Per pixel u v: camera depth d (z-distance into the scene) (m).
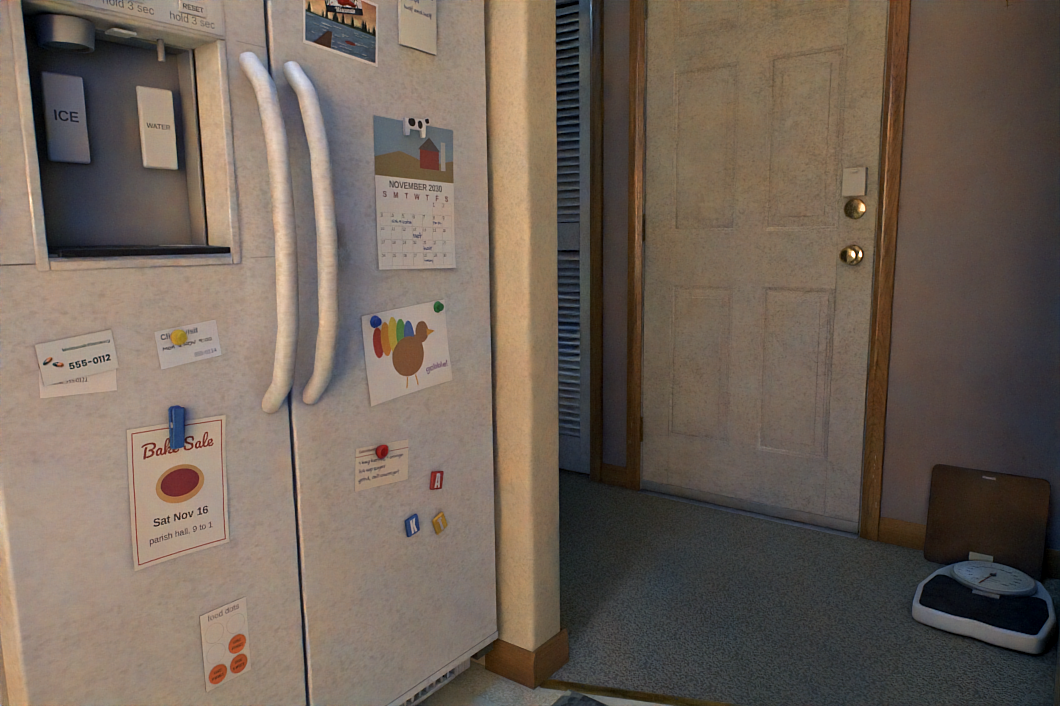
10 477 0.876
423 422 1.428
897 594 2.090
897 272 2.327
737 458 2.721
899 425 2.380
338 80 1.207
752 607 2.028
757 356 2.628
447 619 1.530
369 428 1.319
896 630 1.900
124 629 0.998
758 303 2.602
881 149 2.309
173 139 1.069
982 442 2.247
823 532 2.533
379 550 1.362
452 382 1.485
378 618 1.373
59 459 0.917
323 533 1.255
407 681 1.449
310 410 1.214
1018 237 2.129
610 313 2.962
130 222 1.056
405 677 1.443
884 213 2.317
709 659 1.781
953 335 2.257
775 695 1.638
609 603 2.061
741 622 1.950
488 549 1.621
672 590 2.132
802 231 2.482
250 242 1.103
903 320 2.334
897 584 2.149
